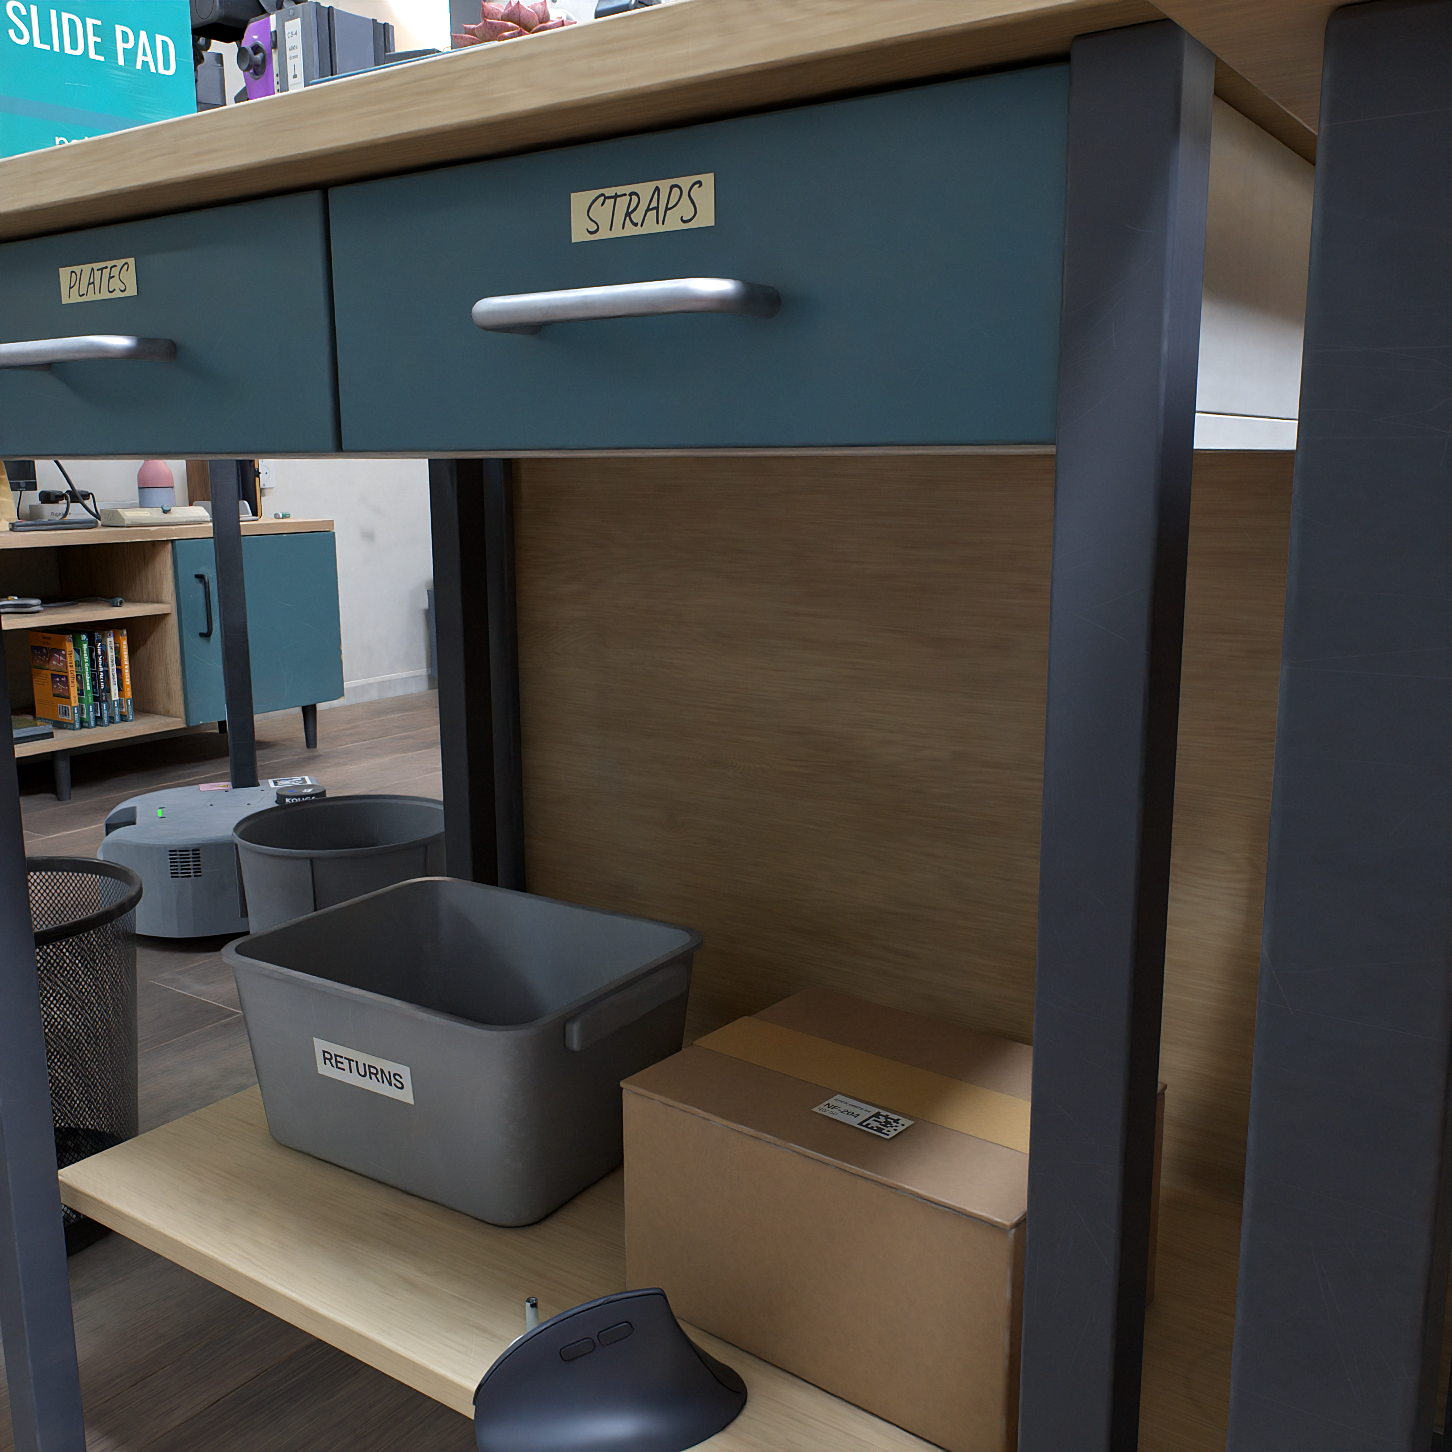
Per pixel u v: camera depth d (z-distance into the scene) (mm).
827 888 985
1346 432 248
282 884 1403
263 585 2994
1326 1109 269
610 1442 609
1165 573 384
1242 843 814
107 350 596
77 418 668
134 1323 1073
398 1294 735
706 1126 677
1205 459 792
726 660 1003
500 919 992
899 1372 624
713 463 983
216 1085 1482
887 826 949
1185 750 824
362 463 3766
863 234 420
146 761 3091
